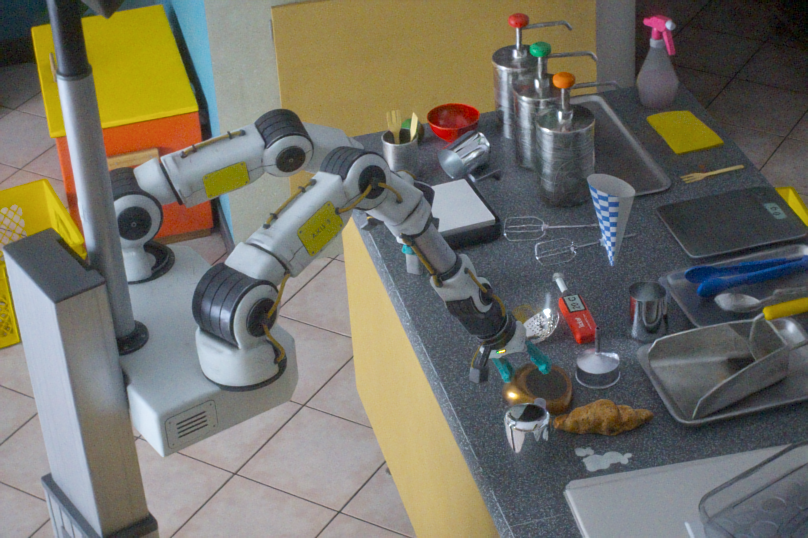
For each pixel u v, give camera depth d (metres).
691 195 3.561
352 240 3.834
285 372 2.663
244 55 4.687
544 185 3.548
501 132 3.801
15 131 5.842
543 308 3.258
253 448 4.369
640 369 3.085
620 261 3.374
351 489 4.219
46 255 2.602
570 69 4.877
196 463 4.331
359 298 3.890
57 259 2.591
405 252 3.270
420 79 4.802
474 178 3.631
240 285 2.538
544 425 2.837
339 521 4.124
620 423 2.921
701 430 2.933
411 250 3.231
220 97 4.731
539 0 4.747
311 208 2.608
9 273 2.646
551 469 2.873
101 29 5.420
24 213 5.060
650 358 3.082
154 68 5.167
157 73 5.138
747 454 2.847
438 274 2.819
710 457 2.873
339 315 4.833
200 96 5.173
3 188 5.526
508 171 3.681
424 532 3.639
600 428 2.924
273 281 2.574
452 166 3.692
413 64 4.774
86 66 2.457
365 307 3.832
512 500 2.814
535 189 3.614
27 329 2.671
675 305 3.241
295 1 4.646
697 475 2.811
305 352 4.697
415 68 4.782
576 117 3.497
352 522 4.119
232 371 2.574
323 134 2.905
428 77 4.804
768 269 3.268
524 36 4.796
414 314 3.265
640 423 2.937
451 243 3.423
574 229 3.478
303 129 2.863
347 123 4.829
